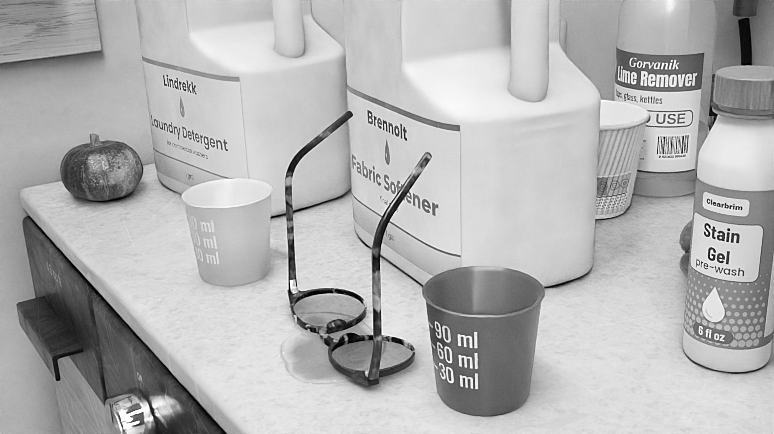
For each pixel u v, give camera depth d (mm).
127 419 629
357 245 729
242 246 652
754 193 486
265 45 780
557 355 552
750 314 510
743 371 523
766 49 1159
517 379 488
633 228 742
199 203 684
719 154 491
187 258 717
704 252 511
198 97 784
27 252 915
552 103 595
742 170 484
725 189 491
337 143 816
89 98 934
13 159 910
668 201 799
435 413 498
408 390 521
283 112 769
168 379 597
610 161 737
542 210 613
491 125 576
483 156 582
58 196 873
